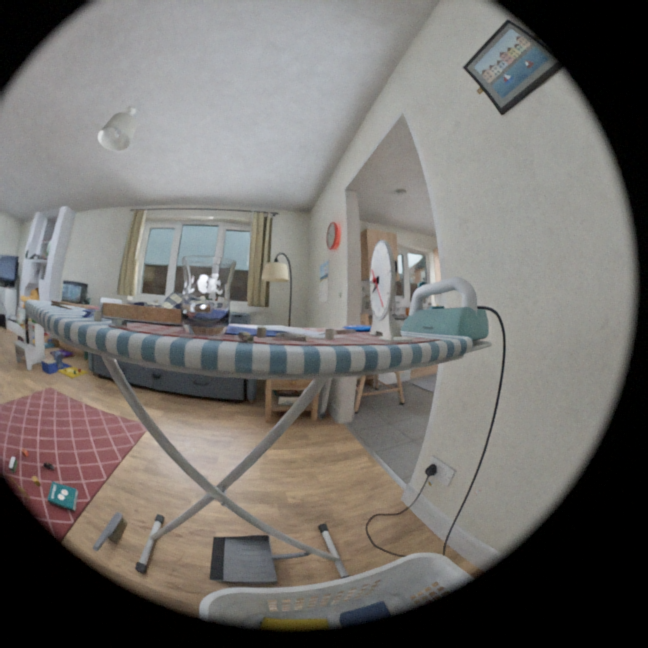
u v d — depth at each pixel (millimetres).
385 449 1055
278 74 966
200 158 1863
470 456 373
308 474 873
